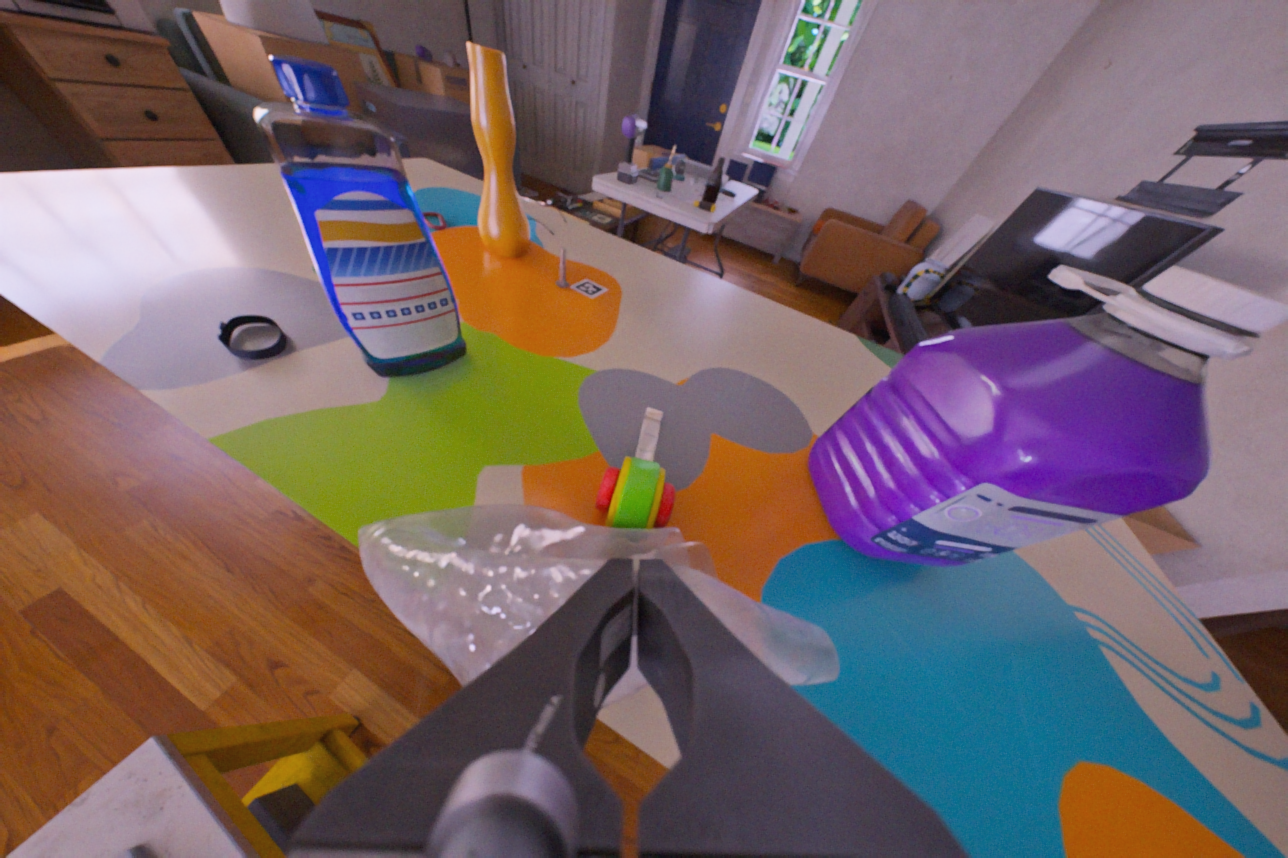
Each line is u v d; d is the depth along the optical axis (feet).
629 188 4.453
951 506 0.734
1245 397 2.523
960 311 4.902
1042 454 0.596
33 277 1.073
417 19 8.058
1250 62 3.600
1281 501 2.172
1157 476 0.571
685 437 1.212
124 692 2.090
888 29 8.175
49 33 3.767
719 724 0.176
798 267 11.808
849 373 1.829
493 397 1.144
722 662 0.221
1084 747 0.787
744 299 2.233
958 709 0.785
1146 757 0.801
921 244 8.602
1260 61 3.513
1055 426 0.589
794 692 0.198
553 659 0.219
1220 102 3.695
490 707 0.182
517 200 1.763
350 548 2.895
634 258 2.314
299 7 4.903
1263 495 2.246
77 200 1.401
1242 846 0.719
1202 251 3.206
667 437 1.192
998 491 0.663
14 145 4.685
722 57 9.733
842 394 1.659
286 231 1.587
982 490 0.679
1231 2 4.131
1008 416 0.631
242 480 3.083
